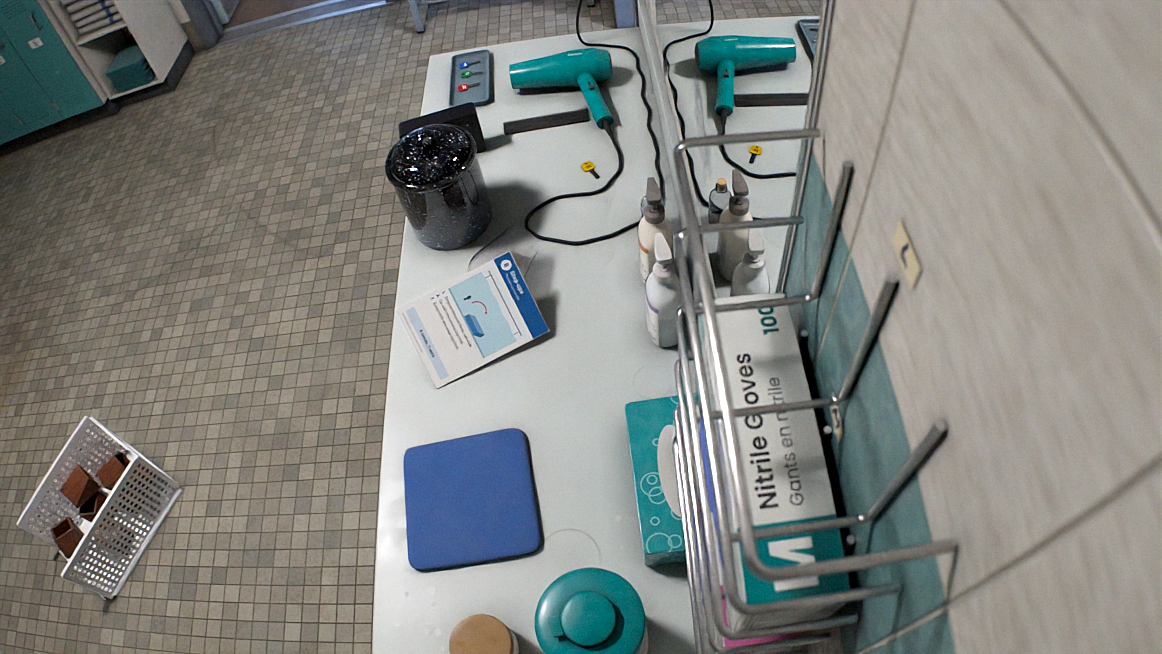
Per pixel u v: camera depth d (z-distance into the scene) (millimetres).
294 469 1947
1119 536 155
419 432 1062
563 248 1216
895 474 344
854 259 379
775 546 423
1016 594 216
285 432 2016
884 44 285
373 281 2278
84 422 1837
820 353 474
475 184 1168
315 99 2885
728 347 501
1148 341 141
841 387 413
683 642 859
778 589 409
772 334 503
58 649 1693
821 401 423
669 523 880
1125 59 131
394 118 2722
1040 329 196
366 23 3177
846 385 404
